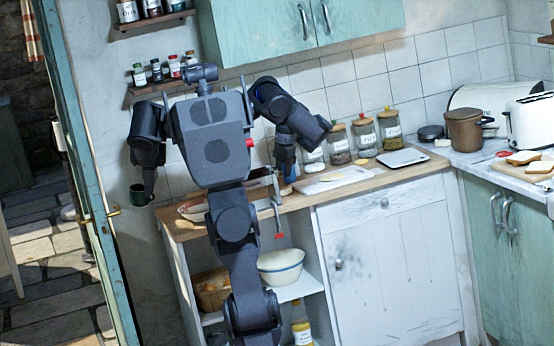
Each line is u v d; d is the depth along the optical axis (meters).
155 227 3.978
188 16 3.848
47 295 5.782
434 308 3.974
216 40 3.620
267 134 4.036
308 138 3.364
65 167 6.114
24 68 9.185
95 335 5.011
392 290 3.896
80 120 3.272
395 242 3.857
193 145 3.067
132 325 3.472
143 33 3.805
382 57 4.125
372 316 3.892
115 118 3.839
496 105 3.978
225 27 3.596
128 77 3.822
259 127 4.019
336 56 4.060
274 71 3.991
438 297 3.970
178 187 3.964
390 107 4.182
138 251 3.976
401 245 3.868
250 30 3.628
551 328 3.413
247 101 3.148
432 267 3.932
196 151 3.074
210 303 3.766
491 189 3.609
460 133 3.819
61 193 8.261
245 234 3.058
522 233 3.454
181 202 3.958
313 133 3.347
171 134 3.135
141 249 3.978
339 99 4.102
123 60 3.802
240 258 3.287
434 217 3.889
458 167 3.761
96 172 4.050
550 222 3.235
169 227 3.650
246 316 3.301
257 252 3.289
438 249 3.924
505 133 3.942
